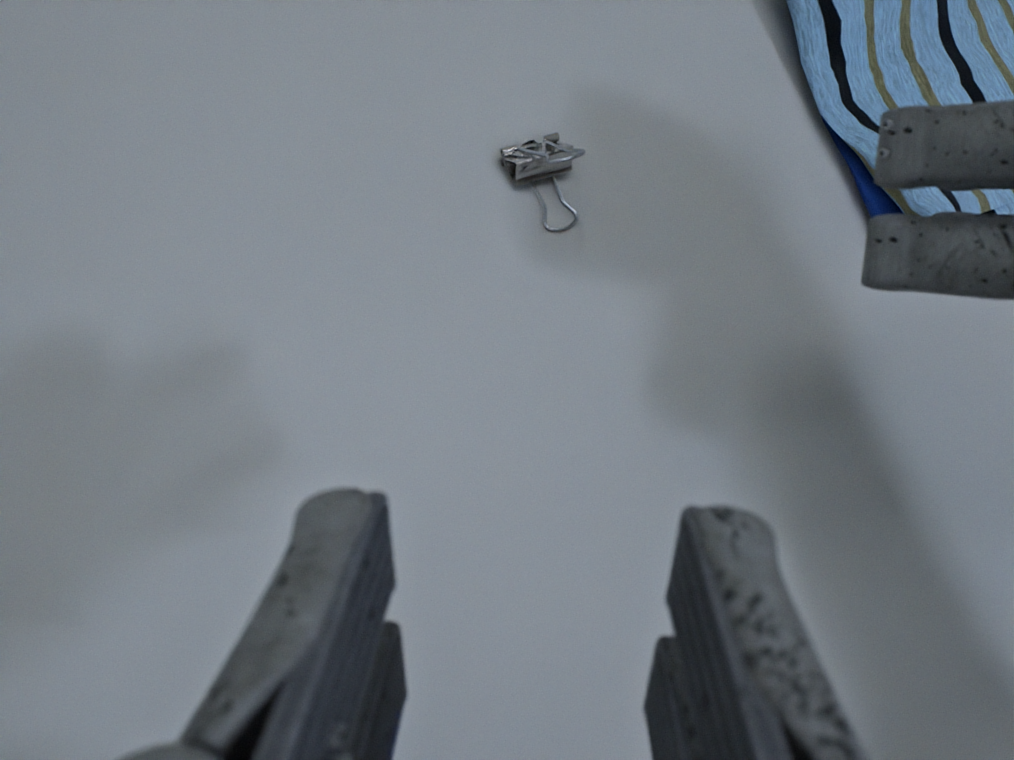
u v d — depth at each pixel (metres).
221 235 0.310
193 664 0.263
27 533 0.265
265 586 0.275
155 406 0.286
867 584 0.320
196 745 0.068
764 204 0.367
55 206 0.300
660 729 0.110
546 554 0.298
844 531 0.325
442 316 0.318
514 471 0.305
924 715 0.308
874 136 0.366
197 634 0.266
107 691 0.255
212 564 0.273
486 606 0.288
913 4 0.390
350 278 0.315
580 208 0.347
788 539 0.319
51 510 0.268
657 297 0.341
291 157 0.326
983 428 0.354
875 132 0.369
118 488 0.275
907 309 0.366
